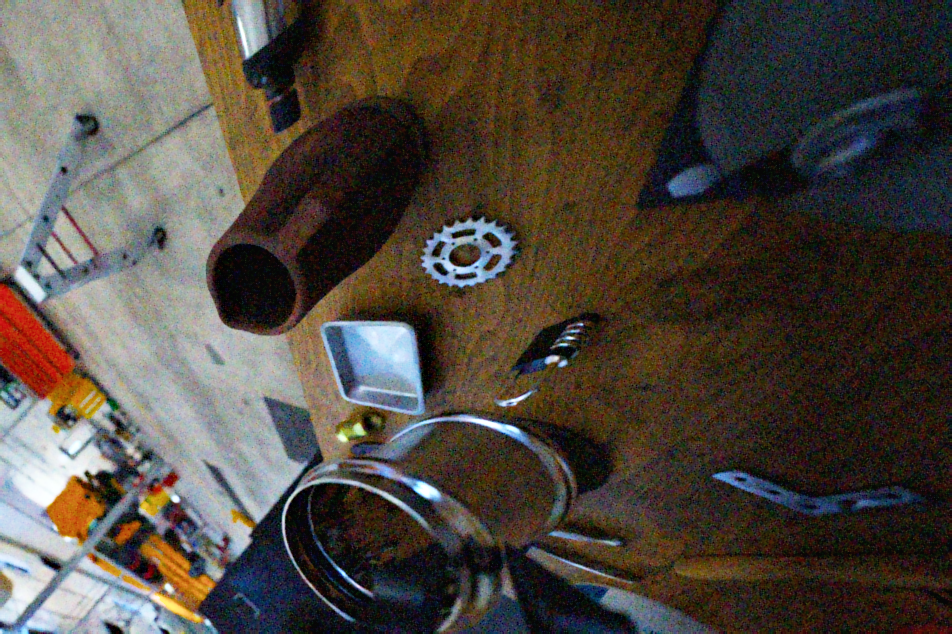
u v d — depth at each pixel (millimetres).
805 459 268
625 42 192
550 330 312
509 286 315
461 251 320
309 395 674
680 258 236
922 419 218
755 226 208
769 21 119
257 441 3431
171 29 1121
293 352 607
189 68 1175
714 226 217
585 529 455
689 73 181
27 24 1503
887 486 247
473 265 318
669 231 231
